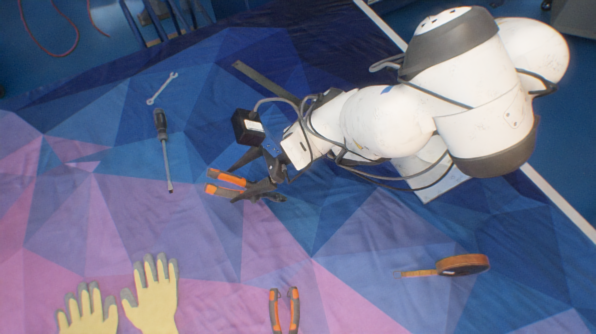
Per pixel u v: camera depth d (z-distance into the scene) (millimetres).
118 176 1011
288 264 873
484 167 457
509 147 440
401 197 951
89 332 801
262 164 1015
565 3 2053
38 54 2353
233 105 1126
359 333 792
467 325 793
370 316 809
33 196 988
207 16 1696
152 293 839
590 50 2211
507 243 881
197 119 1103
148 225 935
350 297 830
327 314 814
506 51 431
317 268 866
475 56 412
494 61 415
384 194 957
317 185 977
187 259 887
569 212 919
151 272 864
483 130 434
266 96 1140
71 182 1006
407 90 478
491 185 960
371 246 888
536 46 454
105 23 2486
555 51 453
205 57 1235
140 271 866
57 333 812
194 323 813
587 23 2094
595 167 1810
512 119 430
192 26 2368
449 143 477
